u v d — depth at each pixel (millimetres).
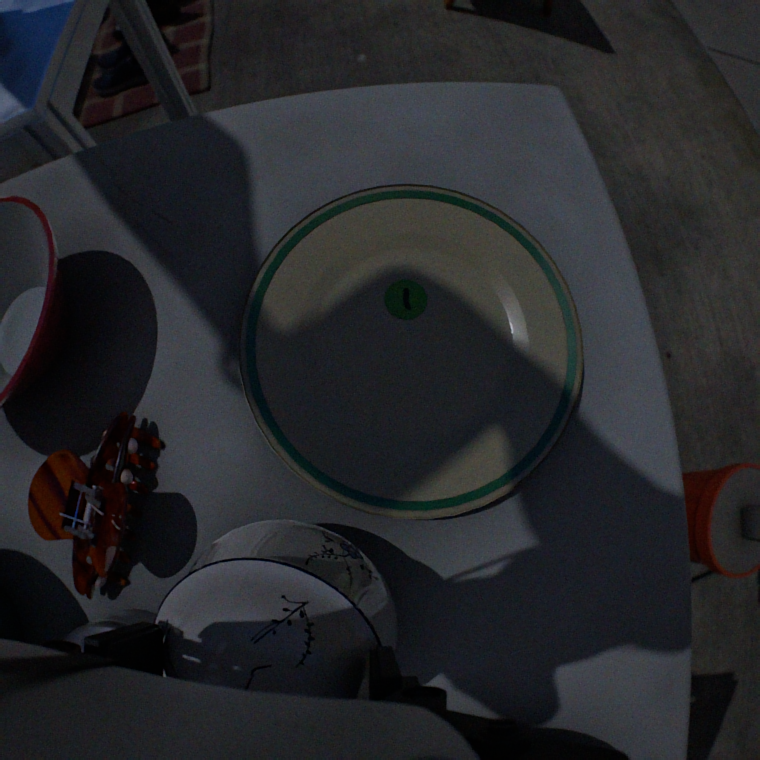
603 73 1187
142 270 232
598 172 256
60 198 239
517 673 202
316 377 212
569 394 208
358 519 214
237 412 221
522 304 219
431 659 203
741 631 894
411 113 256
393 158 249
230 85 1113
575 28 1229
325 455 202
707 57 1268
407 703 77
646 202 1093
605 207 250
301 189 243
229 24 1171
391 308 220
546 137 257
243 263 234
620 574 213
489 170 250
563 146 257
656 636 207
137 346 224
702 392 1003
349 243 220
